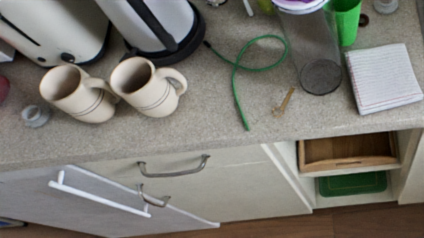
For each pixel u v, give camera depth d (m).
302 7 0.443
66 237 1.538
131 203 1.025
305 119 0.639
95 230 1.309
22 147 0.654
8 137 0.663
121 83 0.599
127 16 0.594
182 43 0.682
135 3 0.522
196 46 0.702
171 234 1.515
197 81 0.681
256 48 0.700
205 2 0.743
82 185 0.848
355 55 0.662
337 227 1.482
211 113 0.655
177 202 1.065
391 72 0.650
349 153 1.031
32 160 0.645
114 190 0.903
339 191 1.376
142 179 0.851
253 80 0.674
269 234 1.489
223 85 0.674
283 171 0.916
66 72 0.605
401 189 1.222
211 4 0.736
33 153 0.648
